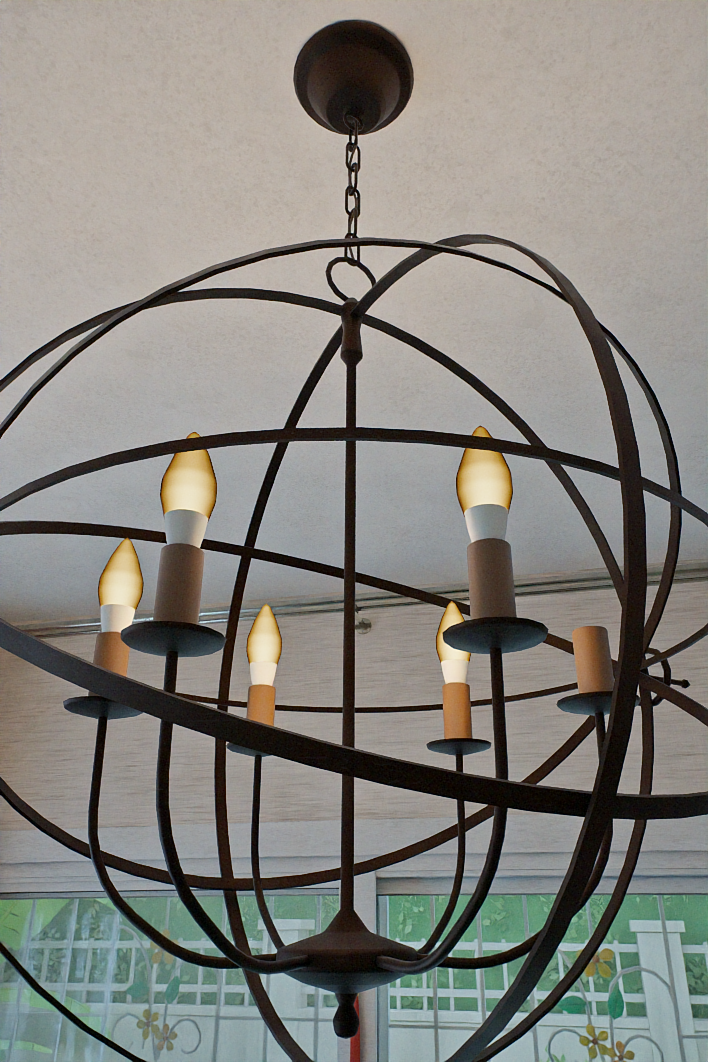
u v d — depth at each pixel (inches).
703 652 80.80
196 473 20.48
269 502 73.52
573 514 75.59
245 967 18.84
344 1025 21.19
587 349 53.95
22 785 93.19
